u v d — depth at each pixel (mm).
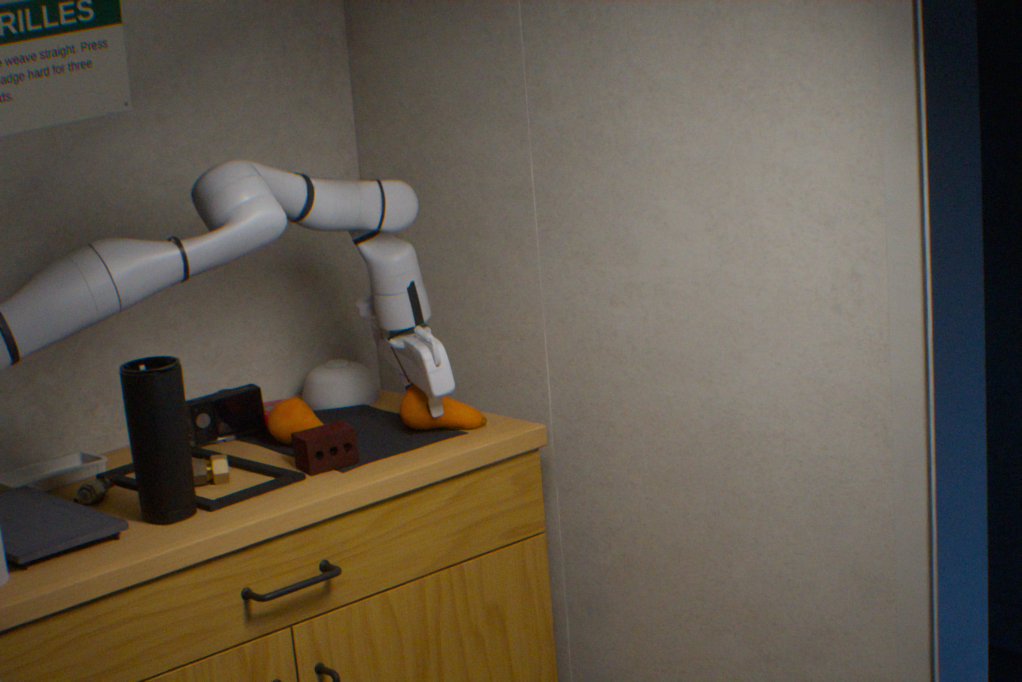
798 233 2805
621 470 3193
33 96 2989
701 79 2840
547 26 3015
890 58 2590
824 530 2937
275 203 2707
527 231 3179
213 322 3297
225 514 2887
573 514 3300
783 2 2698
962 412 2772
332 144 3369
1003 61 4143
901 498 2801
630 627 3286
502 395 3334
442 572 3109
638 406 3124
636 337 3083
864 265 2742
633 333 3085
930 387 2722
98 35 3036
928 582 2814
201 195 2698
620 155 2993
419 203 3336
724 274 2922
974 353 2762
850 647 2968
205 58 3174
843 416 2848
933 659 2857
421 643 3112
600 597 3314
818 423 2884
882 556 2875
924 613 2833
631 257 3040
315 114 3333
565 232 3121
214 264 2704
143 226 3172
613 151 3000
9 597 2648
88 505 2973
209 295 3280
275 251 3344
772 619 3061
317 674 2995
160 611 2794
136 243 2645
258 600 2858
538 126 3092
